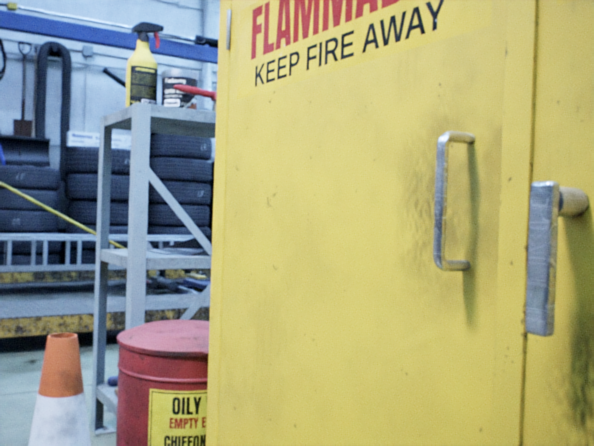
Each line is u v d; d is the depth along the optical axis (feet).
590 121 1.455
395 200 2.017
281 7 2.645
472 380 1.734
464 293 1.765
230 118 3.029
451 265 1.710
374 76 2.119
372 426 2.088
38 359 8.869
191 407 4.239
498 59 1.683
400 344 1.982
